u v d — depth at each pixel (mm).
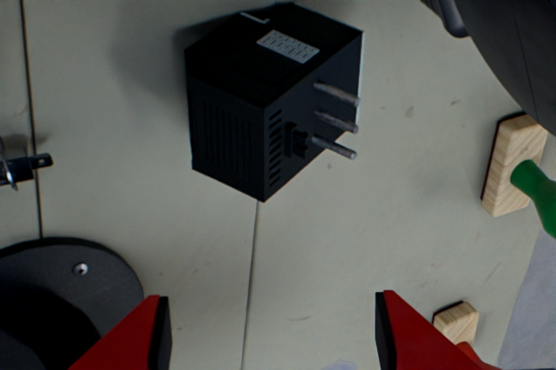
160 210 492
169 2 424
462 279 683
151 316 246
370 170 561
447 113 568
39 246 458
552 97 374
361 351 668
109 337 235
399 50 516
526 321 2719
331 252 586
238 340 588
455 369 228
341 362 663
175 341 558
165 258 514
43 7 395
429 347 238
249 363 607
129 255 499
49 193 450
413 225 614
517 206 634
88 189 460
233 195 513
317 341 633
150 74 441
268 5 453
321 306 613
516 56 377
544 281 2639
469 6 384
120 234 487
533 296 2655
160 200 488
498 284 713
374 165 560
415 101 547
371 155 554
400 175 578
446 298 686
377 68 515
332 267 595
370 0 485
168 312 257
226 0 439
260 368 617
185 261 523
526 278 2577
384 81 524
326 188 549
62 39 408
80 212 466
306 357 637
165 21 429
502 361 2783
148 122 456
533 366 2910
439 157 588
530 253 712
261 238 545
